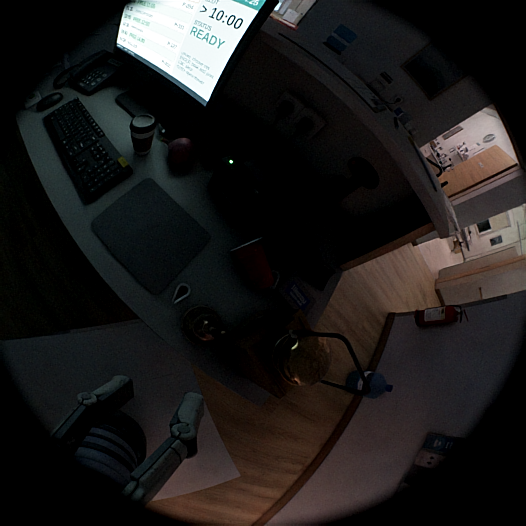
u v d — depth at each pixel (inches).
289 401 46.03
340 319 61.16
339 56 52.00
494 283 71.20
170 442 2.15
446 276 114.08
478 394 22.05
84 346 13.36
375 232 23.83
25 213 27.78
